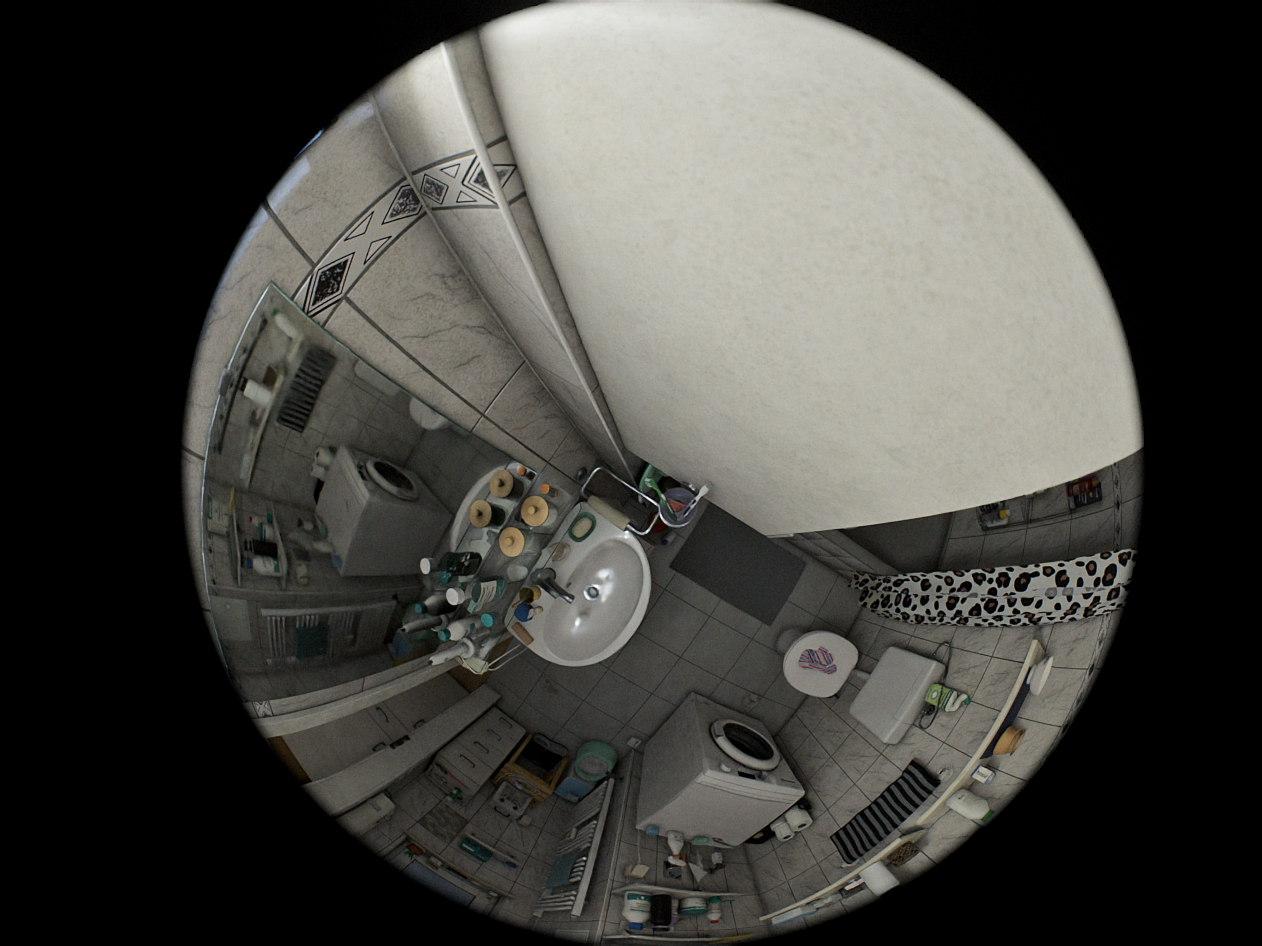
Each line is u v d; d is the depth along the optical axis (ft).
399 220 0.421
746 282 0.446
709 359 0.729
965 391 0.306
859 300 0.338
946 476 0.481
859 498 0.845
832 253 0.300
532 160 0.335
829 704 4.305
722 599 5.736
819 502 1.076
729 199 0.308
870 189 0.178
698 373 0.819
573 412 1.986
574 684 5.300
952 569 3.510
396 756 1.642
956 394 0.326
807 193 0.237
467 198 0.413
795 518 1.422
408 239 0.501
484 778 2.645
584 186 0.382
